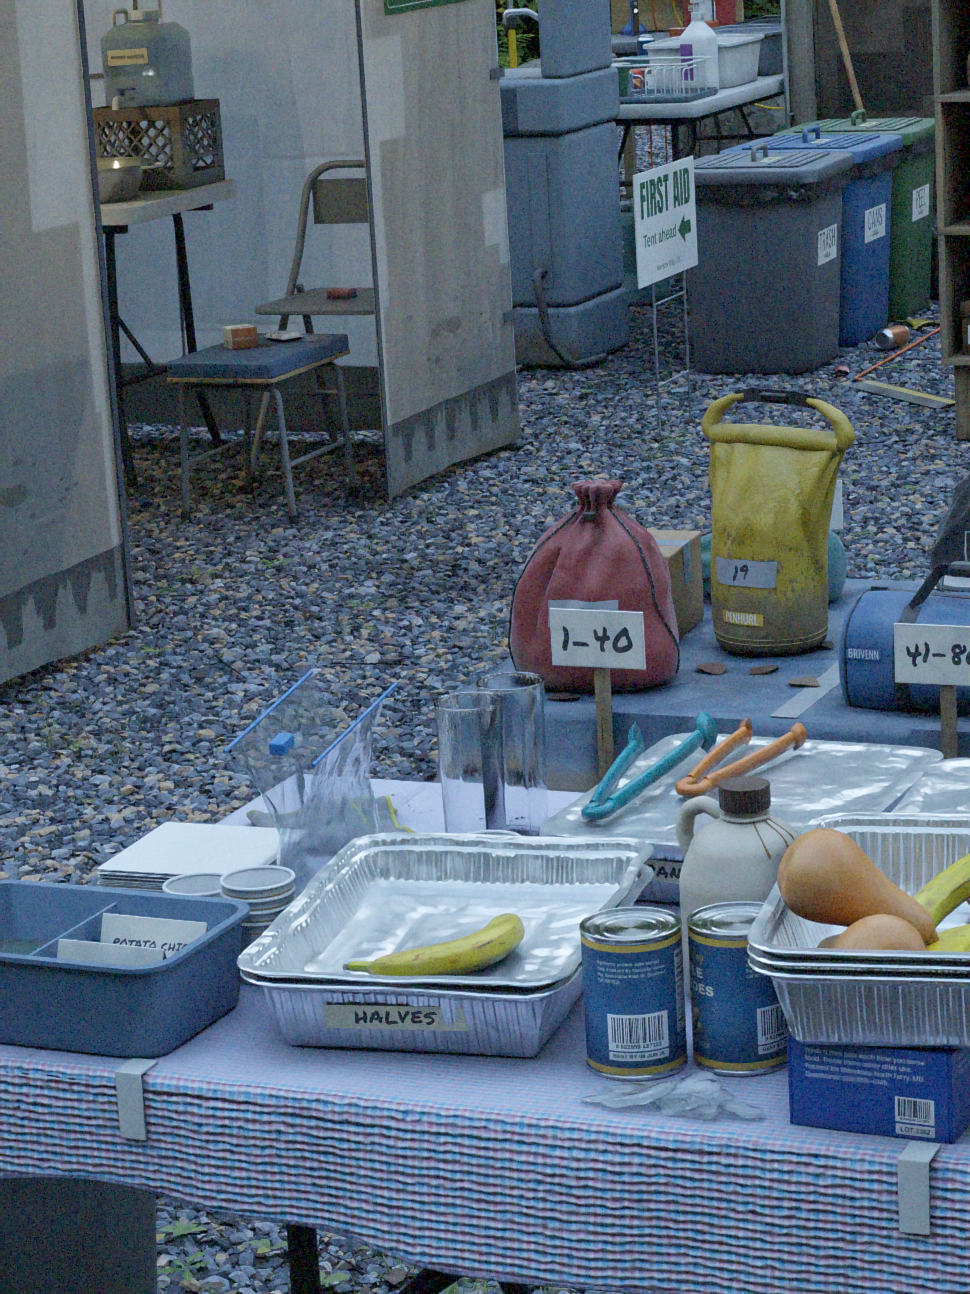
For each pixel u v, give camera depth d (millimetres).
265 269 9210
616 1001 2449
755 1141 2343
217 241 9245
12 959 2571
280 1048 2573
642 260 8795
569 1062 2509
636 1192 2378
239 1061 2550
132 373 9451
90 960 2598
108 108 8855
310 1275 2751
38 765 6159
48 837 5715
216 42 9099
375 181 8083
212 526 8194
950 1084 2300
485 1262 2434
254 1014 2649
